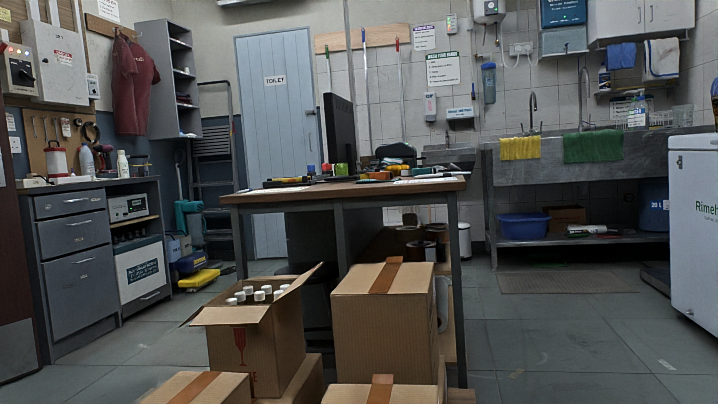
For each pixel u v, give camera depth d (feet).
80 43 9.645
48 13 9.246
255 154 13.599
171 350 7.521
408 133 12.694
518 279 9.884
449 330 5.763
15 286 6.861
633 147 9.835
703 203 6.160
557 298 8.566
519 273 10.330
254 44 13.258
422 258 5.288
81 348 7.926
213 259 14.211
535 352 6.447
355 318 3.608
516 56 11.971
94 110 10.325
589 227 10.762
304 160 13.335
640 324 7.128
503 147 10.276
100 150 9.897
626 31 10.418
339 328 3.645
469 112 11.910
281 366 4.039
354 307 3.601
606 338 6.724
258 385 3.996
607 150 9.867
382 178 5.795
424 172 5.945
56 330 7.387
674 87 11.354
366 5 12.552
